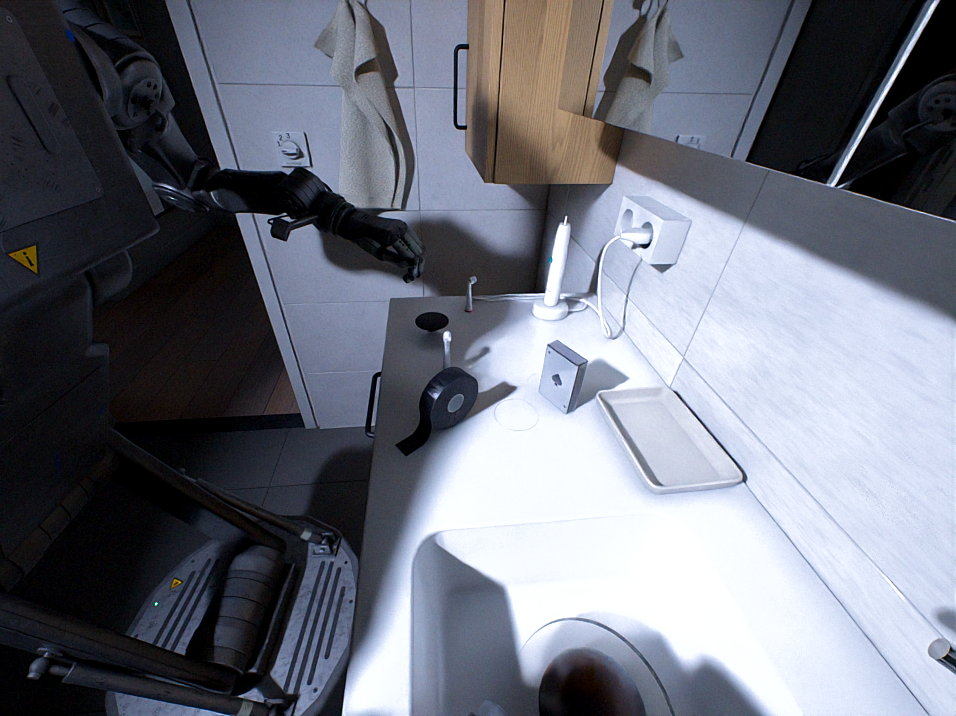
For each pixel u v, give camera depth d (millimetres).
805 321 388
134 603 1104
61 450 529
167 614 865
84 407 536
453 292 1324
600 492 454
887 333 319
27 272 326
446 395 488
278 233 556
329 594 905
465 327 739
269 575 852
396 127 980
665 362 620
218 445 1566
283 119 981
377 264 1237
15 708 920
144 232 444
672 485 459
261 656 776
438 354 668
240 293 2632
